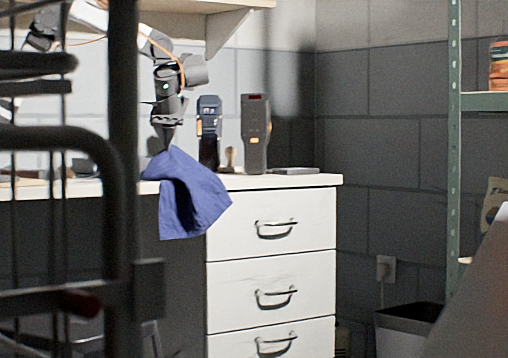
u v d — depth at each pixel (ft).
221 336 7.113
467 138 8.217
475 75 8.112
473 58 8.123
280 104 9.716
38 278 8.151
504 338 1.746
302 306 7.593
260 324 7.338
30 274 8.104
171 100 6.554
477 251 3.004
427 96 8.614
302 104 9.896
